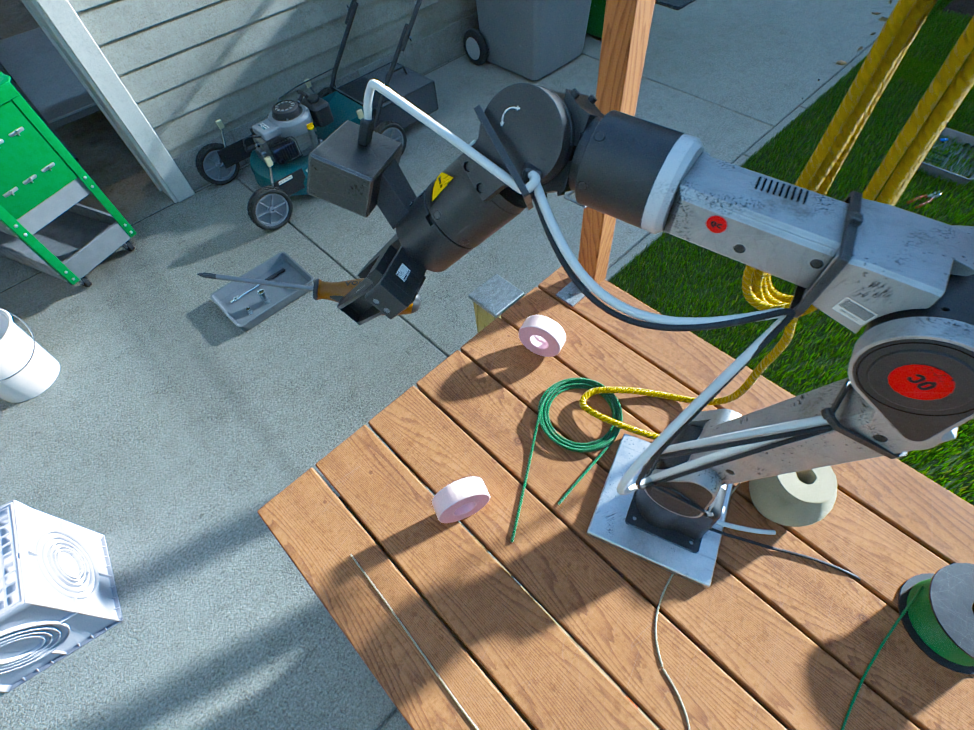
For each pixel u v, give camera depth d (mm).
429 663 550
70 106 2661
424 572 606
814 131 2538
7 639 1194
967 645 487
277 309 2037
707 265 2036
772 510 580
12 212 1839
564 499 648
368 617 582
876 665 528
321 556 624
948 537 596
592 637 557
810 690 519
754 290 525
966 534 597
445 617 577
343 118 2540
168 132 2322
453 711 526
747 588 577
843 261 245
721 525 593
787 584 577
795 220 262
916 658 530
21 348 1771
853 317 266
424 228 365
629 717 515
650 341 782
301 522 650
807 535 606
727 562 594
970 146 2393
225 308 2070
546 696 529
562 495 651
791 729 506
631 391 716
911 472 642
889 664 528
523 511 642
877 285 247
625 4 508
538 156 298
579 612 572
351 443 710
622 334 793
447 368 775
